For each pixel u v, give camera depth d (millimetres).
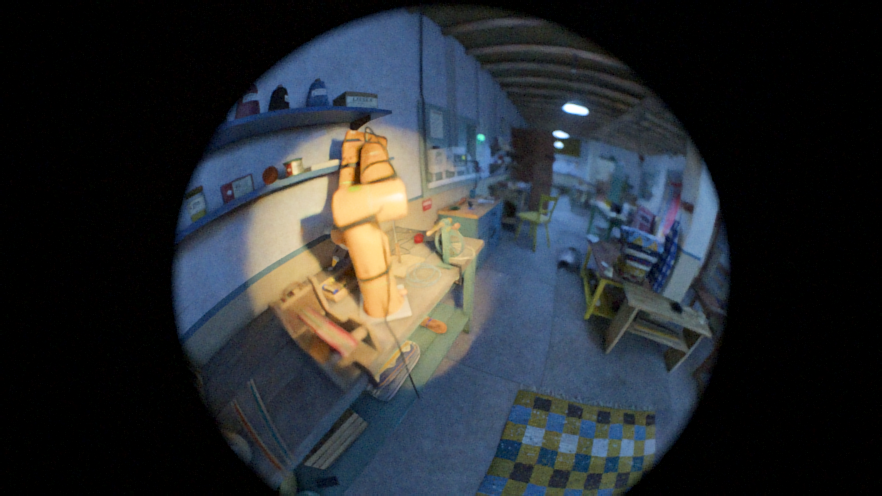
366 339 528
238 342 489
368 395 936
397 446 840
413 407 1066
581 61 1009
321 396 404
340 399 407
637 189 5568
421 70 991
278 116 349
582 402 979
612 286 1588
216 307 429
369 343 534
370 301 636
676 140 1512
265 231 617
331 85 566
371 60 643
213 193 326
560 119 4190
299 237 795
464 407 1068
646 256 1052
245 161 410
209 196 313
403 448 833
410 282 844
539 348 1413
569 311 1726
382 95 872
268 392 367
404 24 577
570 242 3090
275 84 320
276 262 707
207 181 279
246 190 395
